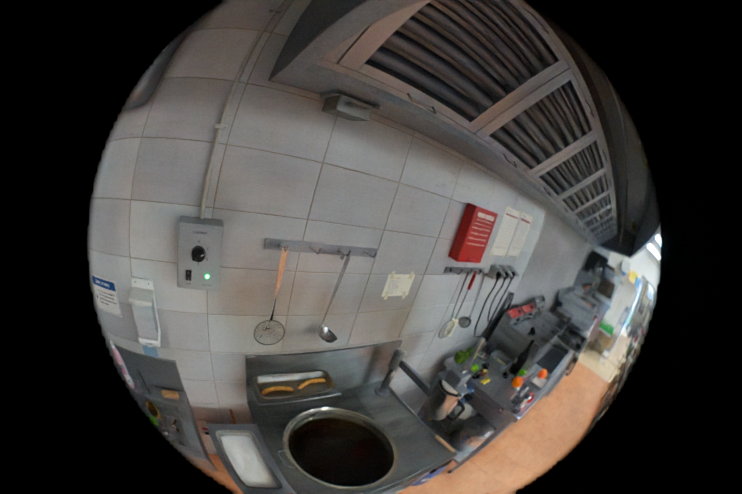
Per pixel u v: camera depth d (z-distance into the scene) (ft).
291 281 2.947
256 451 2.294
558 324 6.693
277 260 2.762
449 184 3.670
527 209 5.282
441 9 1.273
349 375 4.076
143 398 1.751
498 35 1.390
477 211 3.918
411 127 2.883
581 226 6.733
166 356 2.284
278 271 2.629
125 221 1.620
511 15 1.100
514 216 5.021
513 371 5.192
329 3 1.077
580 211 5.660
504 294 5.664
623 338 16.588
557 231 7.071
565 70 1.554
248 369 2.988
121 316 1.750
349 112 2.132
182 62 1.351
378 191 3.106
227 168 2.131
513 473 4.117
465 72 1.932
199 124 1.804
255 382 2.914
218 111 1.858
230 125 1.982
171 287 2.159
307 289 3.100
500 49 1.528
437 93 2.041
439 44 1.529
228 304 2.610
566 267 9.593
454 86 2.099
